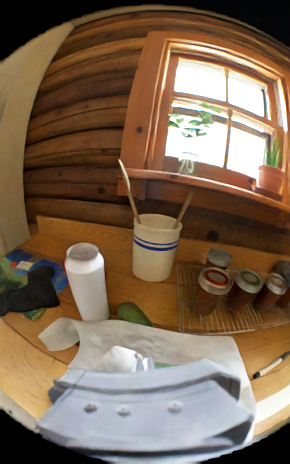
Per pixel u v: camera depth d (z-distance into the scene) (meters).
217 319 0.295
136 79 0.296
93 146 0.434
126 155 0.423
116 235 0.521
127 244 0.530
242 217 0.485
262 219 0.447
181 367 0.063
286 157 0.348
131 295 0.351
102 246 0.548
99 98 0.362
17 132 0.342
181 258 0.527
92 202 0.546
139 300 0.339
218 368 0.052
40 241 0.506
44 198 0.565
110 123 0.407
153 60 0.246
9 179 0.411
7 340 0.126
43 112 0.377
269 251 0.511
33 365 0.115
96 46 0.194
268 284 0.264
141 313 0.255
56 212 0.563
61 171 0.491
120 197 0.509
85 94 0.344
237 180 0.455
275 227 0.476
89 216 0.549
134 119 0.369
